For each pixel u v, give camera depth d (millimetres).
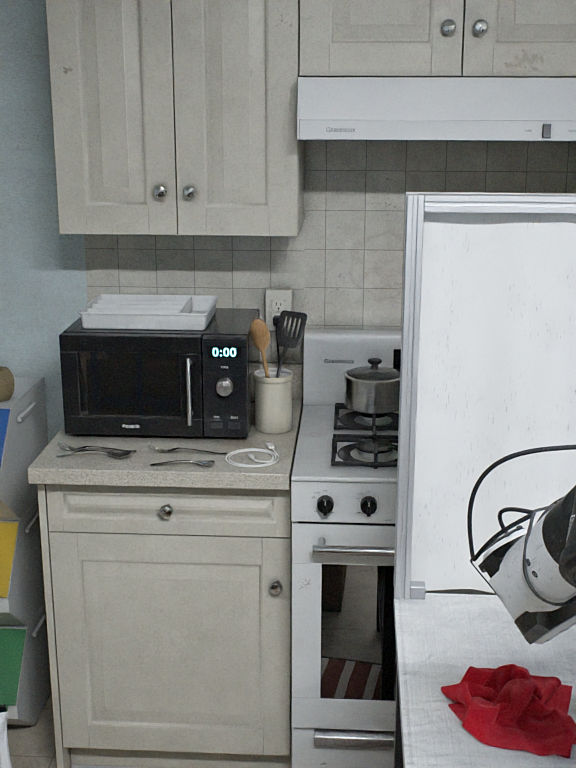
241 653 2651
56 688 2710
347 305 2971
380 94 2400
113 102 2539
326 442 2653
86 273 2990
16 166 2926
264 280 2965
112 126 2555
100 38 2500
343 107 2404
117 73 2520
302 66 2489
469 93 2389
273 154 2549
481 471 2020
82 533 2585
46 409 3120
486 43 2450
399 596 2047
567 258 1886
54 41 2507
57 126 2562
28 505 2934
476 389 1976
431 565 2071
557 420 1969
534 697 1658
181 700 2699
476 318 1938
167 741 2734
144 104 2536
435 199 1833
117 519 2569
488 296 1924
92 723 2735
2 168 2930
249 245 2940
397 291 2951
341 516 2449
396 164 2855
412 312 1898
